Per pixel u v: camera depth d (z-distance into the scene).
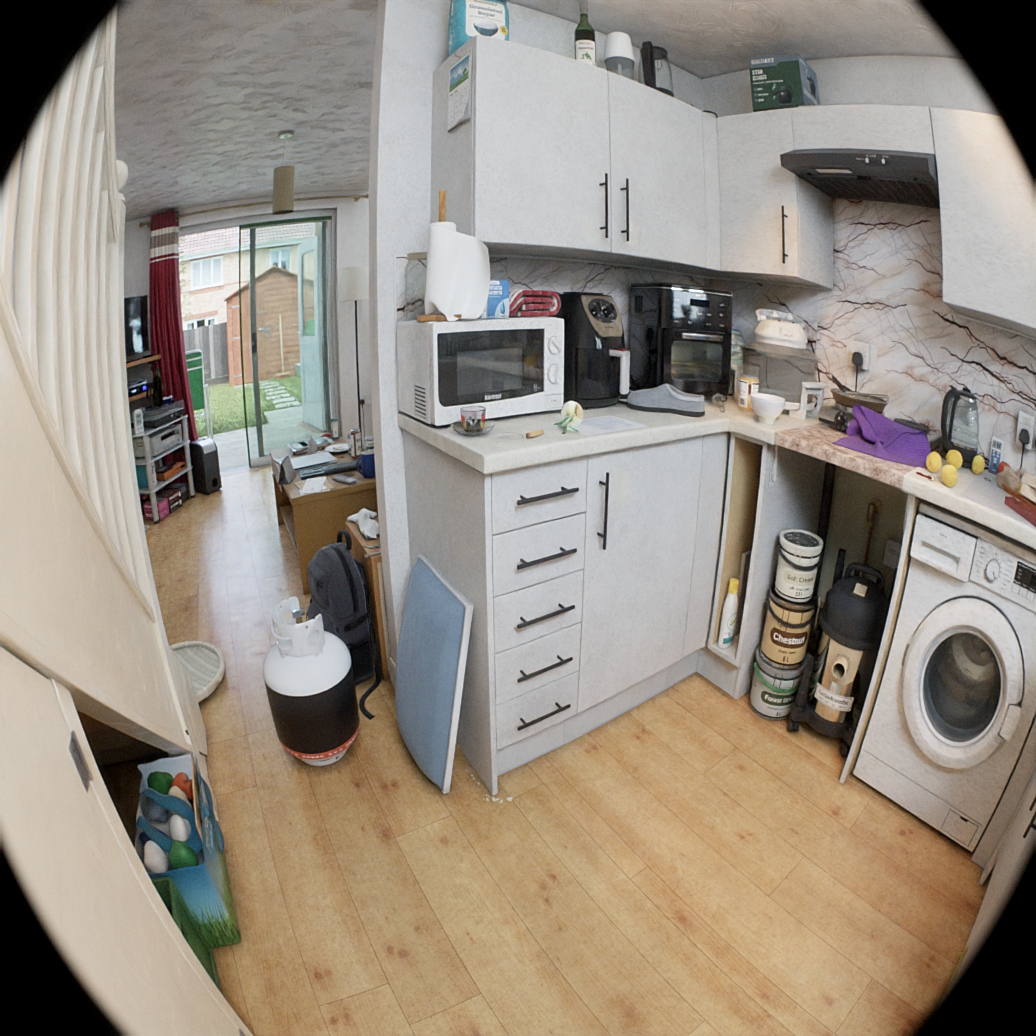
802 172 1.495
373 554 1.989
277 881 1.219
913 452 1.364
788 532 1.782
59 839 0.320
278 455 3.341
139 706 0.834
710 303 1.860
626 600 1.698
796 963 0.953
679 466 1.690
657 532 1.703
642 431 1.519
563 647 1.597
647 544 1.690
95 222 0.714
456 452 1.395
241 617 2.483
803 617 1.703
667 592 1.804
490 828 1.477
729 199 1.842
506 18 1.356
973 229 1.005
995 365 1.239
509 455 1.301
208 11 1.143
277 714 1.558
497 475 1.339
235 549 3.217
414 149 1.557
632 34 1.751
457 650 1.500
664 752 1.743
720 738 1.777
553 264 1.942
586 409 1.777
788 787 1.517
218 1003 0.626
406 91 1.479
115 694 0.686
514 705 1.549
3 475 0.348
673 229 1.790
